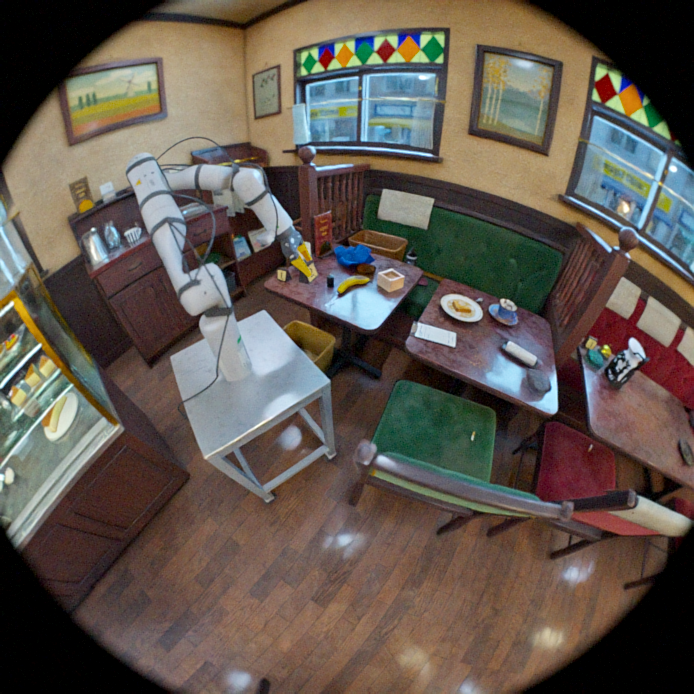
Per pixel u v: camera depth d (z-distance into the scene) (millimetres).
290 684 353
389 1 520
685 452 351
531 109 695
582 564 585
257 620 576
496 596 613
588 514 409
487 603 597
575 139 658
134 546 686
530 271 1207
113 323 1440
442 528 853
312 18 738
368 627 584
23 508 245
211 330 524
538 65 481
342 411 1353
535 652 326
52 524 307
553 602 496
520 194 1068
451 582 706
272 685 338
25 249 618
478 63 647
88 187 810
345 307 972
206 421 564
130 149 965
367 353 1669
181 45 670
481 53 588
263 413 593
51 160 514
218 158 1589
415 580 733
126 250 1046
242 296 2144
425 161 1261
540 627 420
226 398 618
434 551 822
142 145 1023
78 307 1125
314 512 964
